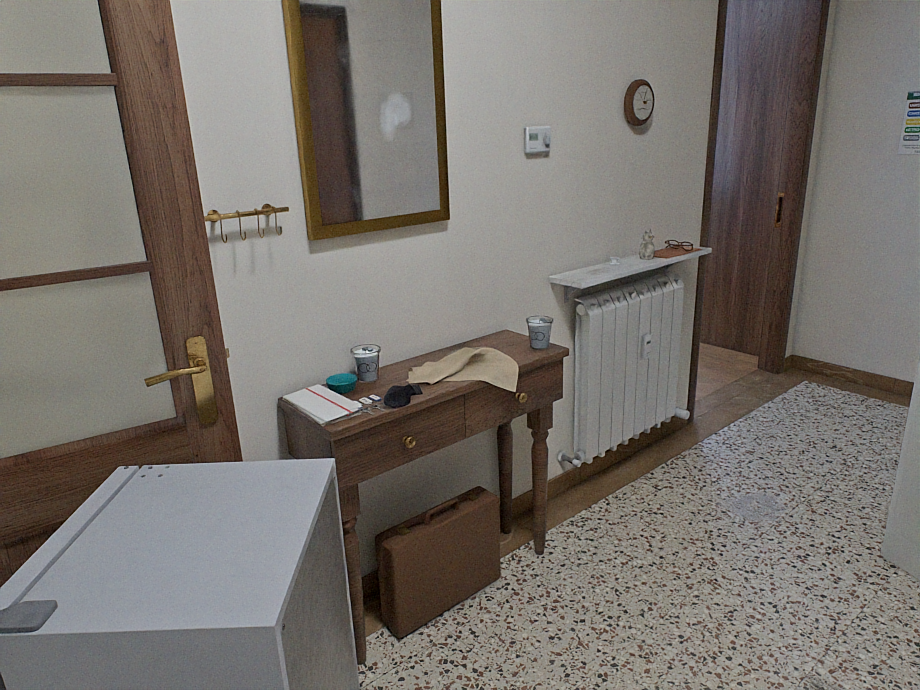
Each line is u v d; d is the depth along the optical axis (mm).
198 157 1570
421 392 1824
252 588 989
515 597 2192
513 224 2282
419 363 2052
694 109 2817
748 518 2567
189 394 1488
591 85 2378
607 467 2980
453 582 2120
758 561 2320
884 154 3414
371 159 1843
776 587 2190
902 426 3251
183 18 1483
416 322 2103
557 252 2459
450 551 2078
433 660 1948
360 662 1938
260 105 1636
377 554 1998
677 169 2834
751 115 3931
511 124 2176
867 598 2125
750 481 2822
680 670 1879
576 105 2352
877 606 2090
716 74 2849
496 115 2126
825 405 3514
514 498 2612
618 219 2650
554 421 2672
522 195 2279
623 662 1914
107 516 1191
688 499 2709
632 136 2591
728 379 3904
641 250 2673
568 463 2798
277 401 1848
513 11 2078
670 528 2524
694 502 2686
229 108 1590
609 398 2696
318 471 1317
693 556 2359
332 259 1860
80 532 1159
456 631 2056
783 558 2330
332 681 1266
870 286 3608
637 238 2759
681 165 2847
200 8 1501
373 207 1881
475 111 2068
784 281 3786
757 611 2089
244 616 932
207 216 1571
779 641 1967
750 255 4133
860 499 2662
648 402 2894
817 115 3554
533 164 2280
